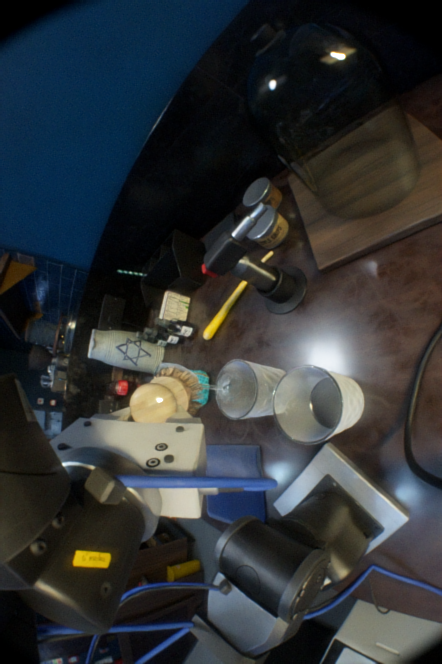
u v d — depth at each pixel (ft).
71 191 1.469
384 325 0.732
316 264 0.971
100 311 2.621
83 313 2.471
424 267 0.620
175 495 0.340
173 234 1.886
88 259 2.461
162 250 1.999
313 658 1.519
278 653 1.739
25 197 1.407
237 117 0.970
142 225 1.919
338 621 2.171
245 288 1.440
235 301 1.498
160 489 0.339
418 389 0.582
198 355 1.736
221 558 0.458
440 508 0.423
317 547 0.427
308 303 1.039
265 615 0.300
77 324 2.401
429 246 0.603
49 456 0.193
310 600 0.324
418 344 0.619
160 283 2.384
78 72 0.620
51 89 0.664
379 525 0.518
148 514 0.289
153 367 2.240
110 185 1.481
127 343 2.043
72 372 2.265
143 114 0.957
